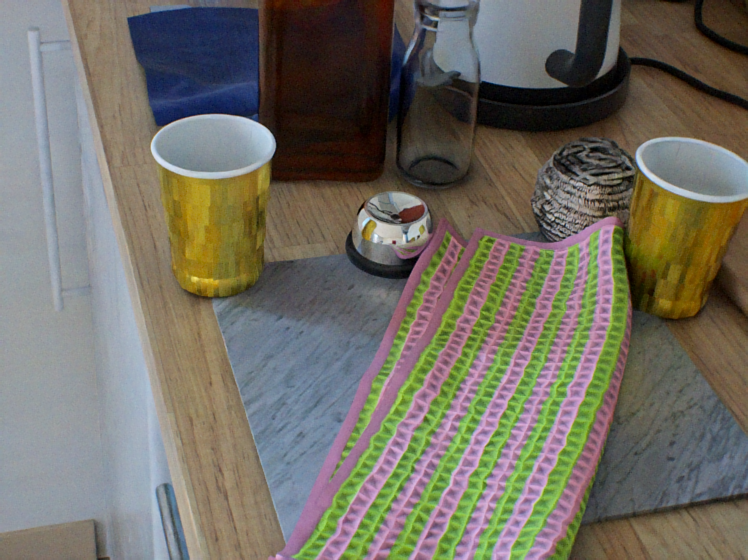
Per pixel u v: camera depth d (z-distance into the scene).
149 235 0.985
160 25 1.242
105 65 1.189
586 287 0.919
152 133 1.100
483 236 0.984
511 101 1.125
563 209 0.964
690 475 0.804
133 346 1.150
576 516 0.750
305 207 1.023
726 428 0.839
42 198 1.629
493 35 1.104
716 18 1.319
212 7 1.268
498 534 0.741
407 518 0.758
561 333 0.887
